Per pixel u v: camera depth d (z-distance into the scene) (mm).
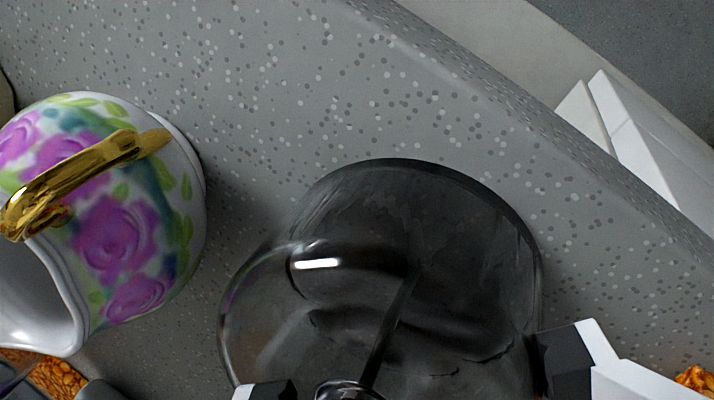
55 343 129
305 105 139
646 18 834
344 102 135
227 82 144
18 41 165
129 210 119
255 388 113
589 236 130
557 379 90
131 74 154
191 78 147
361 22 122
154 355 244
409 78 125
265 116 146
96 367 282
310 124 142
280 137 148
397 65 124
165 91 153
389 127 134
